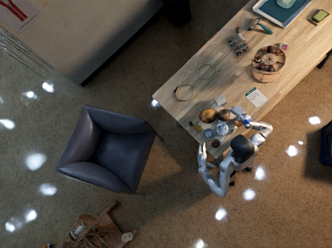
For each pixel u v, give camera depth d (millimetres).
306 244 2412
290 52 2118
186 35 3436
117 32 3305
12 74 3905
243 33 2272
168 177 2882
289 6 2229
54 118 3489
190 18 3501
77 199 3046
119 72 3494
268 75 2081
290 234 2460
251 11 2324
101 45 3267
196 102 2165
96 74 3564
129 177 2507
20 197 3223
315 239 2410
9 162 3422
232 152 1704
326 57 2687
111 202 2941
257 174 2685
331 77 2834
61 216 3025
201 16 3476
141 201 2867
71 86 3598
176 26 3519
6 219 3171
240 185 2687
